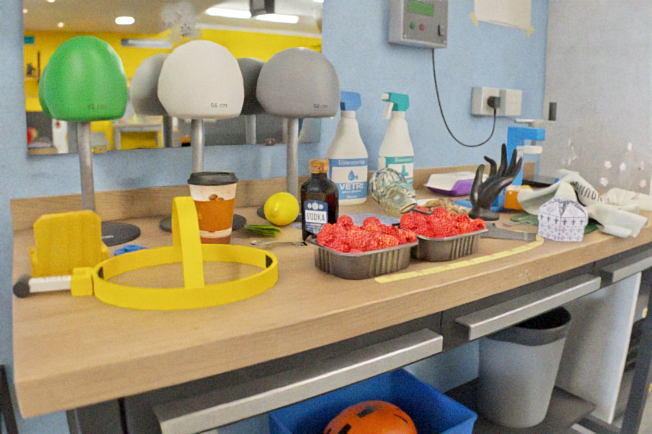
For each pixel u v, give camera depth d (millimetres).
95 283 585
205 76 834
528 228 995
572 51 1624
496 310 810
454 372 1732
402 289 648
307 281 671
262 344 528
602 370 1631
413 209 824
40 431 981
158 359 464
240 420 588
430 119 1452
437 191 1370
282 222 949
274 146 1188
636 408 1390
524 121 1213
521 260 779
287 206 942
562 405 1558
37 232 608
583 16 1570
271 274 646
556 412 1520
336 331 581
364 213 1082
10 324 919
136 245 771
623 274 1035
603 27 1517
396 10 1271
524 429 1439
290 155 1075
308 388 594
